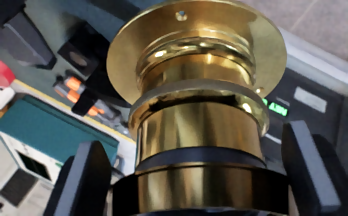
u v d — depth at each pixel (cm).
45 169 72.6
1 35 45.0
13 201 104.0
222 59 15.2
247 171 10.9
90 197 11.3
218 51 15.3
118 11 36.4
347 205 9.1
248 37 16.0
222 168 10.7
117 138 66.8
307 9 116.9
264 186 10.8
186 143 12.4
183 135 12.7
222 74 14.6
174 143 12.6
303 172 9.7
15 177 99.9
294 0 116.1
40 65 49.3
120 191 11.9
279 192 11.1
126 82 19.1
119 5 35.5
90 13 38.7
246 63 16.2
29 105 65.1
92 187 11.5
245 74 15.8
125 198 11.4
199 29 15.5
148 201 10.6
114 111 55.5
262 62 17.6
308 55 118.4
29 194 109.9
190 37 15.4
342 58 127.0
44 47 47.3
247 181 10.6
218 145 12.3
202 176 10.5
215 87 13.4
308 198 9.5
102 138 65.9
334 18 115.4
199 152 12.2
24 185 106.5
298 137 10.7
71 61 41.4
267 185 10.9
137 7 34.6
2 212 98.8
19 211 114.9
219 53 15.3
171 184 10.6
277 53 17.0
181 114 13.3
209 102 13.5
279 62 17.6
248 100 13.9
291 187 11.6
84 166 11.3
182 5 14.4
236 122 13.3
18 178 100.4
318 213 9.1
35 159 69.4
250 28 15.5
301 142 10.5
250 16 14.9
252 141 13.3
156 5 14.6
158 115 13.9
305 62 116.8
